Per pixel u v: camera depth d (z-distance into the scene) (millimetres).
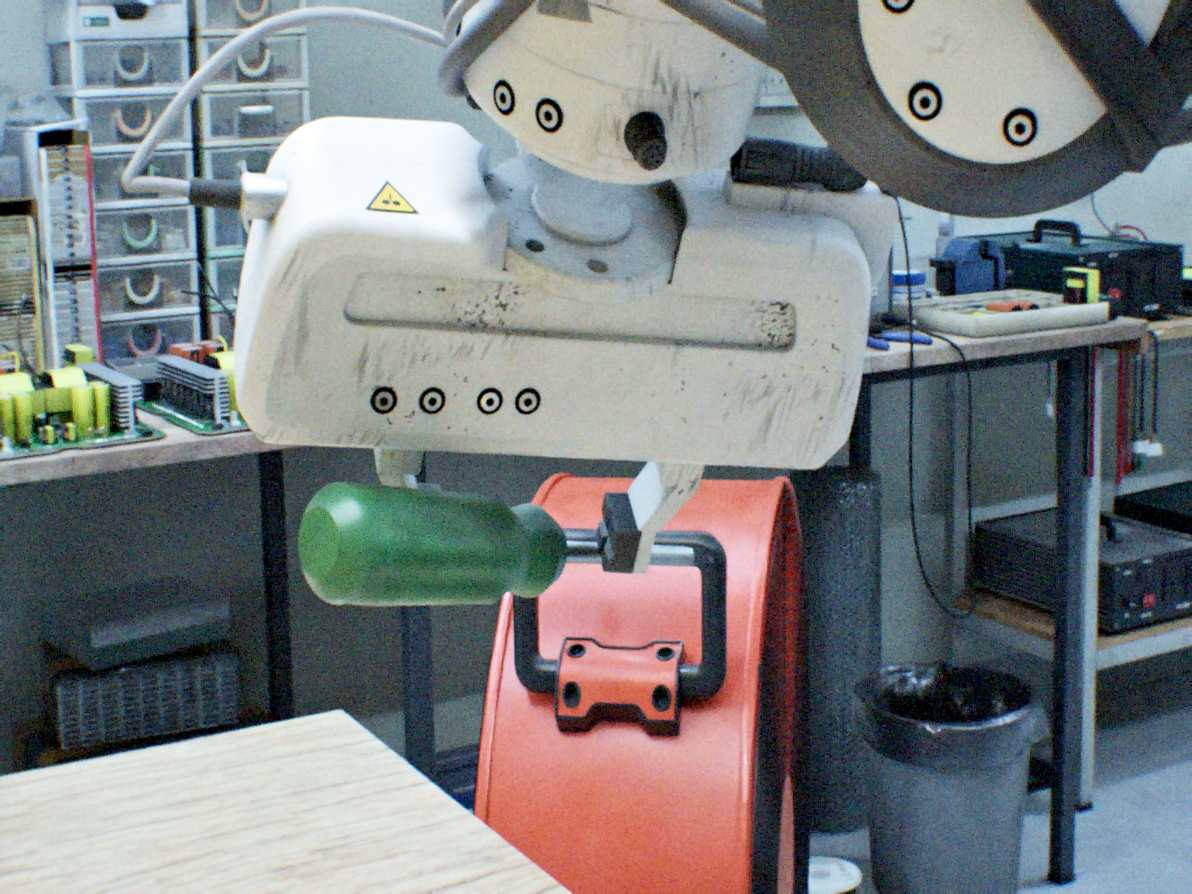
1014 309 2636
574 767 1516
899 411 3416
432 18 2866
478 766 1536
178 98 520
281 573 2752
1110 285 3071
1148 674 3827
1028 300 2791
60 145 2327
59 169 2308
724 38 461
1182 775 3317
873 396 3382
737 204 563
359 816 979
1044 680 3677
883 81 386
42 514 2647
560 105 494
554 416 571
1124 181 3640
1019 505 3592
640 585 1598
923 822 2778
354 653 2919
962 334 2618
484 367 557
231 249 2517
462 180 539
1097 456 3092
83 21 2388
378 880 900
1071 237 3357
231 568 2801
